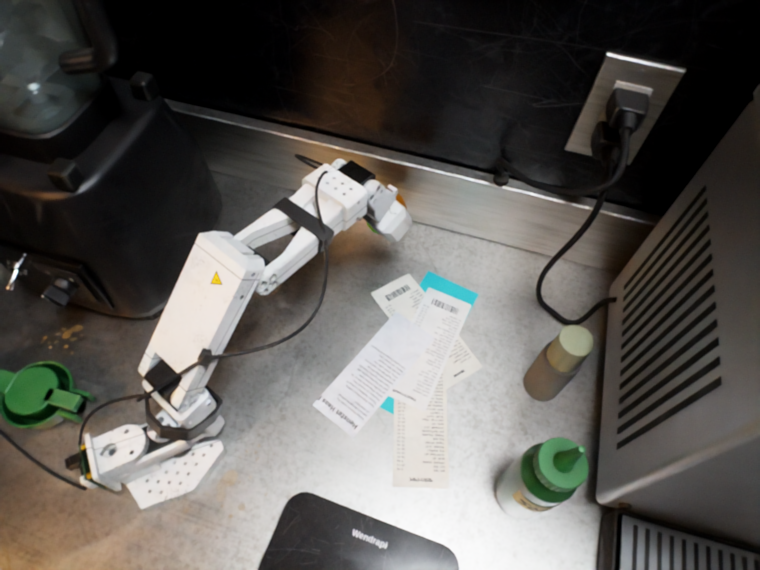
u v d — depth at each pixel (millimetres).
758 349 296
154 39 587
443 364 572
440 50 497
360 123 602
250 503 488
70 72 406
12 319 585
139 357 566
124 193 473
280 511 485
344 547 454
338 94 577
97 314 593
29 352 564
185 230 571
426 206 653
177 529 473
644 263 513
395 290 625
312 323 597
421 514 488
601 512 494
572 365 476
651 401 417
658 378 416
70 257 482
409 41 498
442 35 483
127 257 498
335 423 533
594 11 425
